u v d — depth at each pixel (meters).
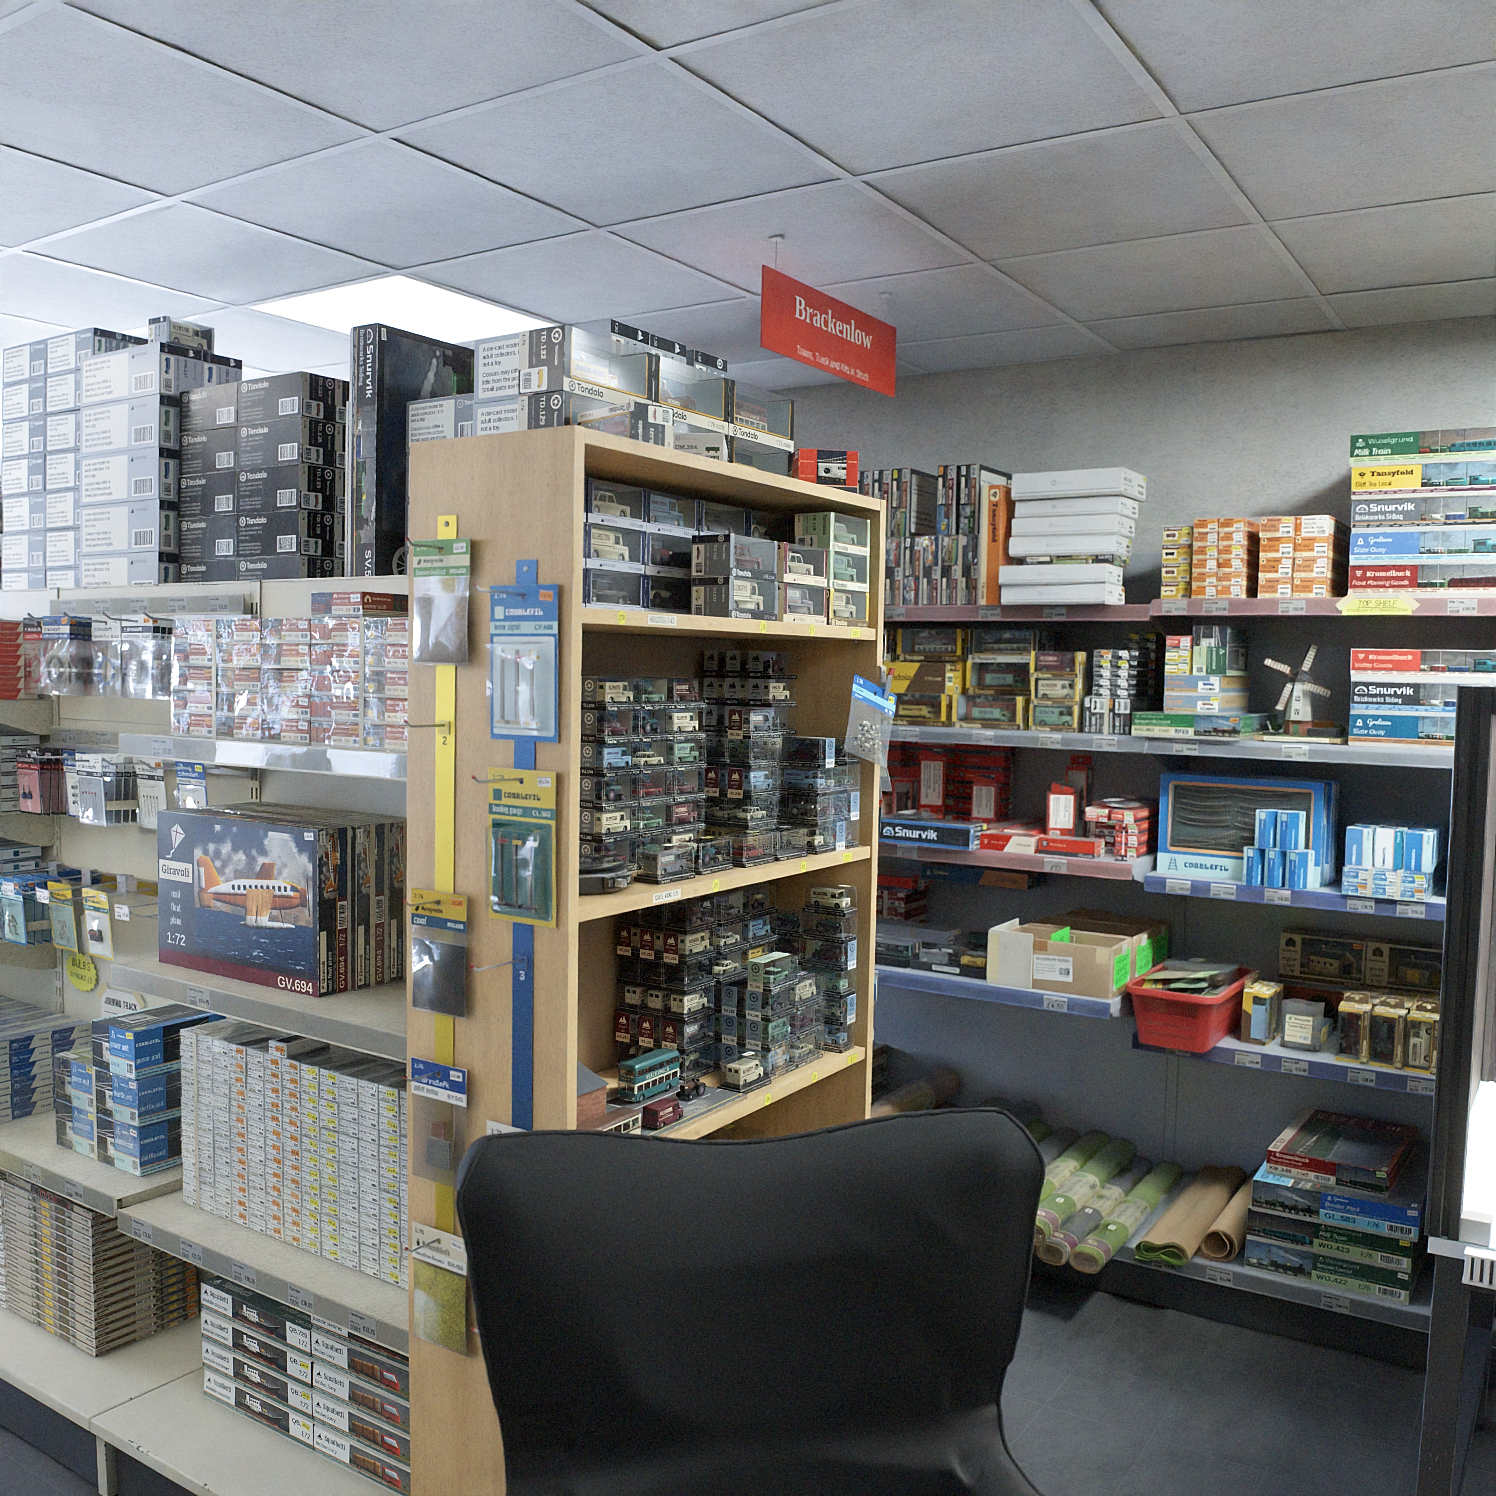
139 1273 2.612
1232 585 3.277
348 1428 2.200
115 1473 2.362
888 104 2.163
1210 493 3.690
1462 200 2.500
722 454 1.924
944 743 4.022
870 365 3.212
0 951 2.875
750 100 2.160
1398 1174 3.097
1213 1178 3.598
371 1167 2.135
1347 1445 2.641
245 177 2.522
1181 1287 3.221
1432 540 3.036
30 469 3.195
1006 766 3.936
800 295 2.935
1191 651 3.371
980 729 3.654
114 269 3.139
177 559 2.903
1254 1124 3.656
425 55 2.007
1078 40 1.918
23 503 3.223
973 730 3.662
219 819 2.272
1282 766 3.586
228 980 2.260
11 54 1.989
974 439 4.058
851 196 2.600
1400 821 3.340
